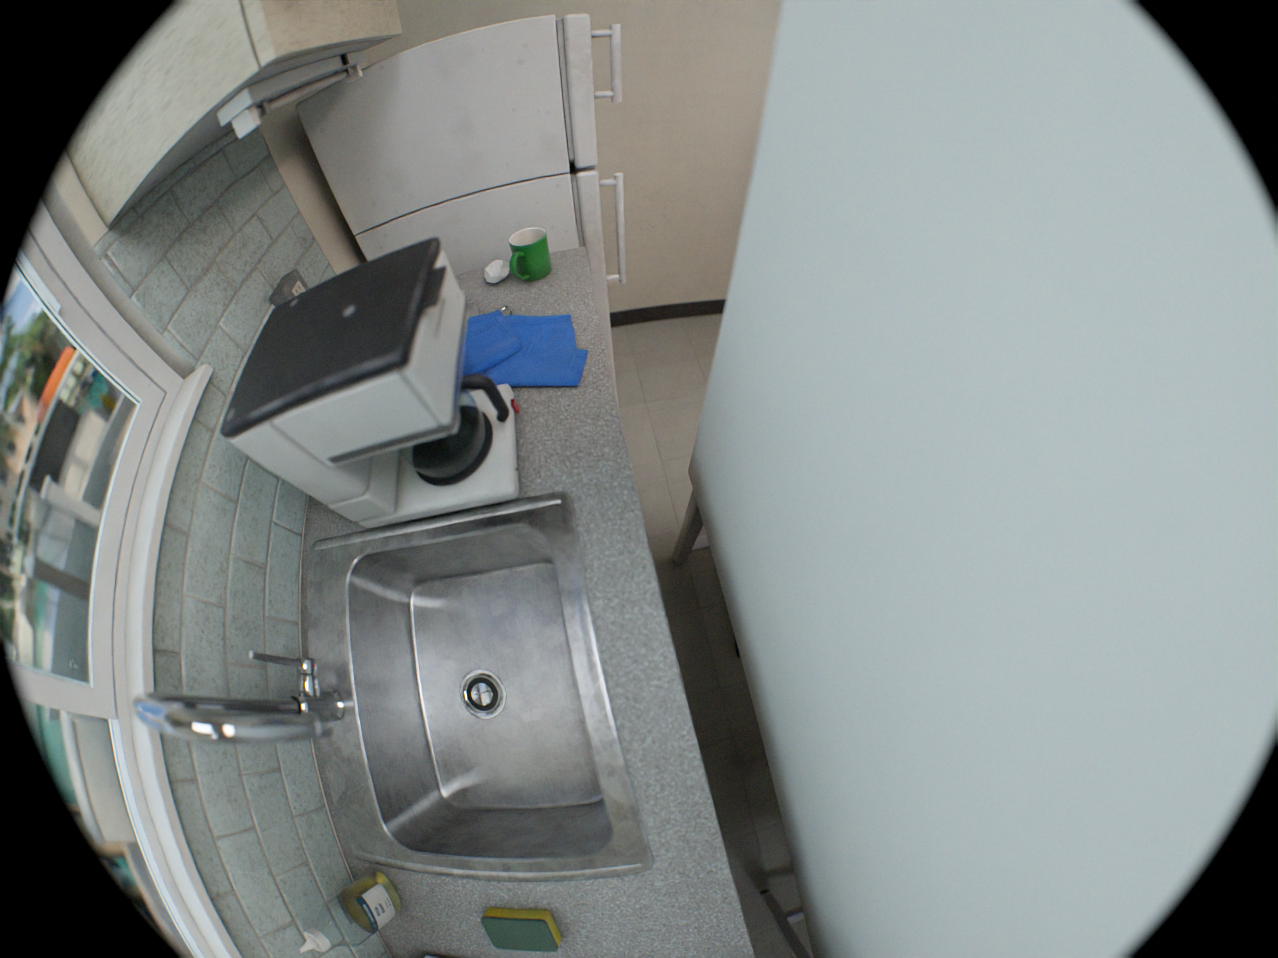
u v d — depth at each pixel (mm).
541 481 529
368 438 302
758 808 998
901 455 177
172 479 196
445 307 331
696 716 1157
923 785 156
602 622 451
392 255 298
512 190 649
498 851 319
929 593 166
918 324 142
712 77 822
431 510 472
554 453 548
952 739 138
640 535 500
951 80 61
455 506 479
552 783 484
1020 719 95
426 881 262
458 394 350
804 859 365
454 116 450
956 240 104
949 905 90
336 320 257
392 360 236
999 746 104
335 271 592
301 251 461
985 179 76
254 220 305
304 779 276
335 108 312
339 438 287
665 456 1578
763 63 768
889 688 203
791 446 304
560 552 484
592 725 393
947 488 147
